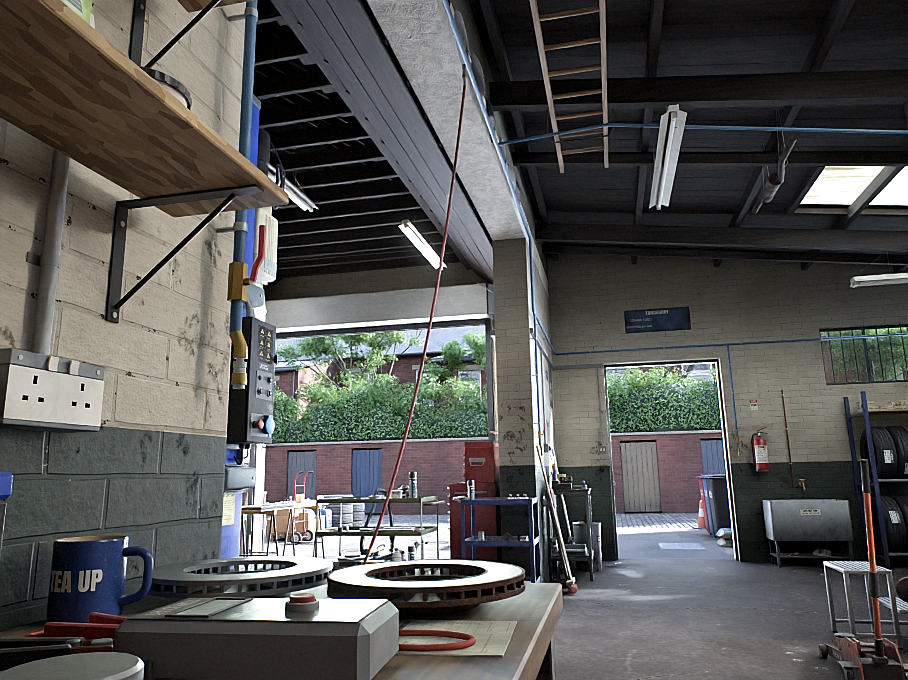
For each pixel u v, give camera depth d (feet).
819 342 26.400
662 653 12.908
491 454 20.985
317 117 17.496
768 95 14.309
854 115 16.376
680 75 15.520
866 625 14.886
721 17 13.436
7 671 0.758
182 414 3.693
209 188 3.165
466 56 11.962
